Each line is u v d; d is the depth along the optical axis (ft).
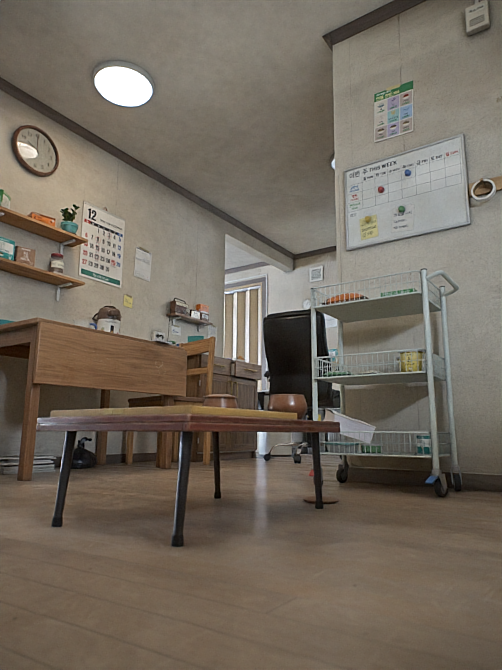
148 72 9.801
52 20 8.642
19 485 6.729
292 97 10.476
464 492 6.207
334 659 1.595
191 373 11.872
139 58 9.447
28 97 10.515
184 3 8.260
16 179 10.190
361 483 7.141
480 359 6.702
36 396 7.602
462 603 2.138
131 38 8.985
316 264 19.101
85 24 8.706
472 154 7.207
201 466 10.461
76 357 7.979
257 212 15.867
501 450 6.396
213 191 14.514
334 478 7.886
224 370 13.090
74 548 3.080
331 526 3.825
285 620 1.914
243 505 4.885
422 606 2.090
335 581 2.416
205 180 13.890
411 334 7.270
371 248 7.842
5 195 9.625
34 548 3.089
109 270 11.897
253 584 2.356
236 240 16.612
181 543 3.125
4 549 3.071
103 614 1.974
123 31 8.836
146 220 13.131
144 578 2.449
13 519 4.115
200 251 14.880
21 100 10.459
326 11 8.394
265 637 1.756
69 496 5.557
